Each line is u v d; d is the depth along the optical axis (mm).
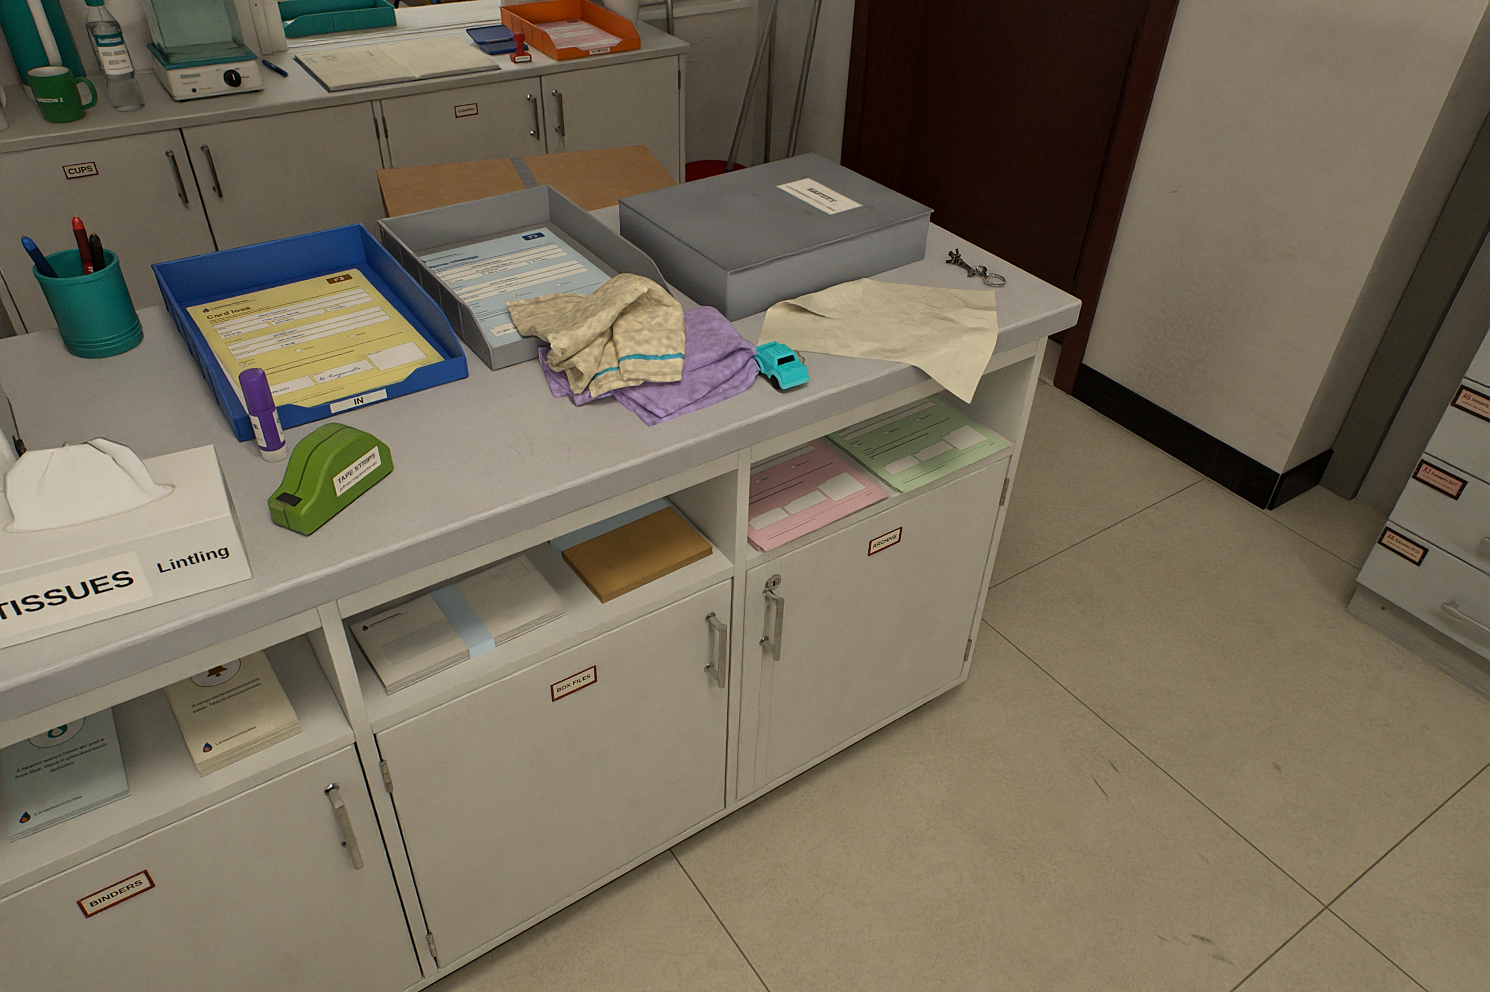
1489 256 2097
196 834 1050
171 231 2420
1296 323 2238
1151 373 2585
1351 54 1983
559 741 1303
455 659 1169
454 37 2830
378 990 1356
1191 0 2202
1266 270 2255
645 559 1306
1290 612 2168
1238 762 1857
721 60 3425
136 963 1094
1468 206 2076
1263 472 2405
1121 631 2106
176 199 2391
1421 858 1719
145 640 877
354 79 2513
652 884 1630
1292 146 2126
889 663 1686
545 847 1404
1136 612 2152
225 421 1122
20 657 851
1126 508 2427
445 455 1087
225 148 2394
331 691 1138
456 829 1278
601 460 1089
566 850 1436
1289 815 1774
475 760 1232
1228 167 2251
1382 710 1966
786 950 1553
